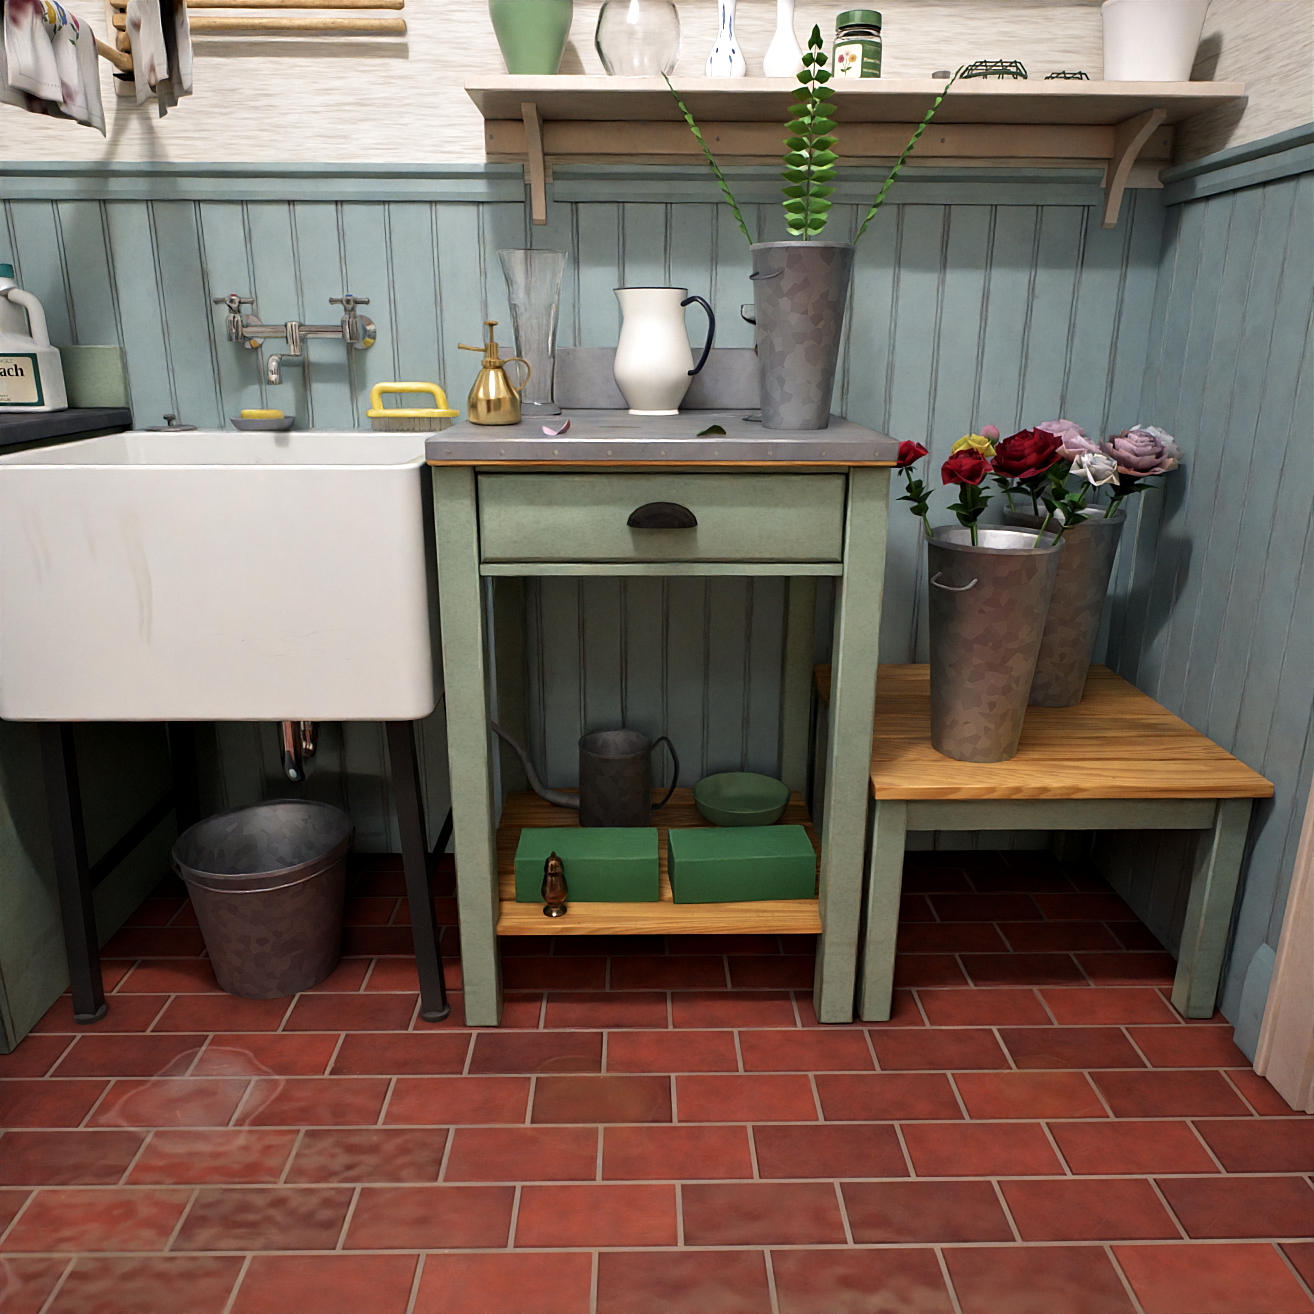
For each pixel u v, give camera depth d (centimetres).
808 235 185.2
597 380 189.6
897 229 185.2
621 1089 150.5
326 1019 165.6
